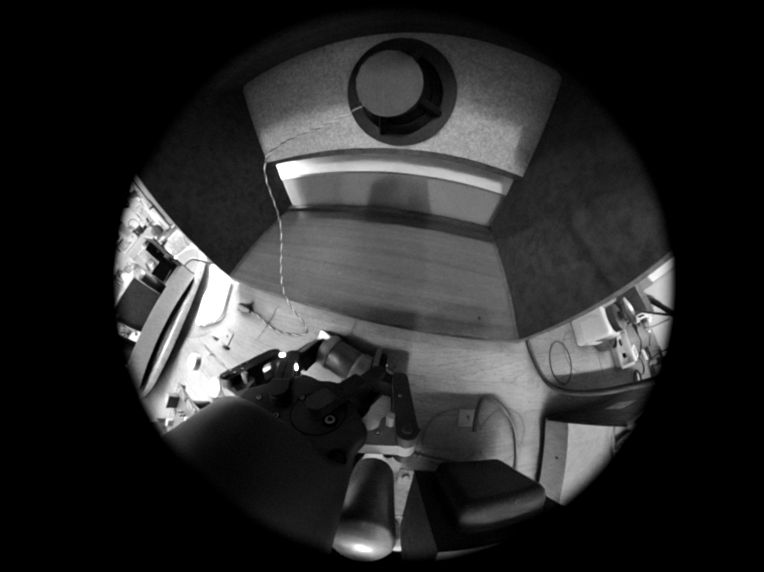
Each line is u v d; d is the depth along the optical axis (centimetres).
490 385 14.7
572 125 5.6
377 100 9.4
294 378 8.2
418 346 17.9
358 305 18.3
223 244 17.4
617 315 9.9
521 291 16.6
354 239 25.1
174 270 17.4
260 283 19.6
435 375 15.9
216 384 8.5
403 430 5.4
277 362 10.3
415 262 22.4
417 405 13.9
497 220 24.8
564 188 9.3
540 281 13.4
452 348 17.7
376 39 5.6
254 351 15.8
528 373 15.0
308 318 19.4
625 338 13.3
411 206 30.4
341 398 6.9
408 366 16.5
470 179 23.9
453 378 15.6
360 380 8.8
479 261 23.1
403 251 23.6
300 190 30.4
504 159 15.5
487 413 12.8
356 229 26.7
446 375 15.8
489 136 13.7
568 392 8.5
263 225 25.5
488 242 26.1
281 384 6.5
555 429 8.2
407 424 5.9
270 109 12.2
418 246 24.4
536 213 14.2
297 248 23.9
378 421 12.9
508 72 6.0
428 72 8.4
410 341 18.2
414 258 22.9
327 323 19.2
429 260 22.7
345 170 27.1
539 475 6.4
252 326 17.8
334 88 11.1
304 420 5.3
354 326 19.1
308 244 24.5
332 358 13.4
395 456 5.2
